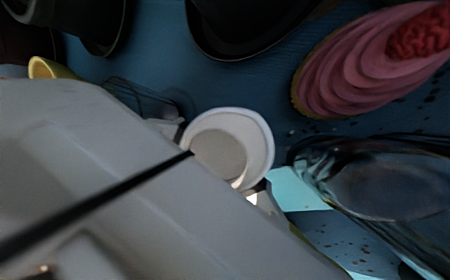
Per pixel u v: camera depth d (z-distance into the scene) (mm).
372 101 79
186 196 51
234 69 139
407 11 58
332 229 145
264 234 54
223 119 76
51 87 56
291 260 51
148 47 176
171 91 182
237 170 161
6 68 439
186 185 54
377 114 104
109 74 226
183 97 176
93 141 51
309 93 92
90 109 60
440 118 91
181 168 59
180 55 160
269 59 123
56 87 58
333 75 77
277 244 53
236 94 146
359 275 147
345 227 139
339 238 145
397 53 58
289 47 115
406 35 54
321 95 89
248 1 71
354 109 84
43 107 51
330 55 79
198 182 58
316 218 149
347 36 74
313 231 155
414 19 53
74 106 58
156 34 165
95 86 72
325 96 84
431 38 50
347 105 83
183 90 173
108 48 204
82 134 51
